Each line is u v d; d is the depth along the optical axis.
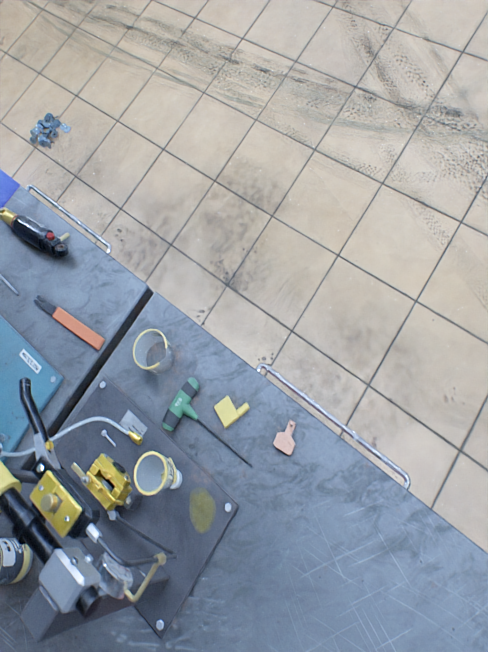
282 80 2.174
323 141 2.002
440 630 0.602
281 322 1.763
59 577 0.426
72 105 2.440
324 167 1.956
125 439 0.778
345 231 1.832
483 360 1.554
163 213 2.069
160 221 2.058
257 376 0.771
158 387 0.805
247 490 0.713
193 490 0.723
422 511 0.651
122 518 0.734
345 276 1.767
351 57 2.124
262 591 0.662
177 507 0.721
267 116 2.120
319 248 1.833
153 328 0.848
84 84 2.475
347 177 1.914
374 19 2.169
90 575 0.438
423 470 1.483
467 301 1.632
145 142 2.237
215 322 1.826
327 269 1.794
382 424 1.556
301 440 0.720
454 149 1.846
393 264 1.740
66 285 0.925
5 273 0.971
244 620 0.655
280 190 1.969
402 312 1.670
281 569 0.666
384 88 2.023
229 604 0.666
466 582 0.613
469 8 2.064
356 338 1.675
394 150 1.907
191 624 0.669
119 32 2.554
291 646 0.632
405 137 1.916
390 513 0.659
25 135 2.443
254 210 1.965
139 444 0.765
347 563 0.650
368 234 1.805
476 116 1.874
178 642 0.665
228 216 1.985
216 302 1.858
